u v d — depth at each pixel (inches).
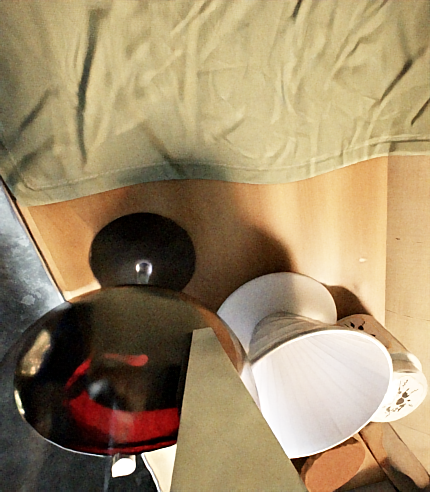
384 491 18.21
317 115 9.55
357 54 9.07
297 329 7.52
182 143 9.15
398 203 11.08
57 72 7.94
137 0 7.69
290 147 9.78
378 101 9.67
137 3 7.70
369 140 10.16
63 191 9.04
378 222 11.51
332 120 9.70
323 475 15.73
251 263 11.21
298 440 9.17
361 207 11.13
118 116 8.58
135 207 9.66
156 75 8.30
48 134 8.44
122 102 8.46
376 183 10.86
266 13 8.27
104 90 8.27
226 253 10.87
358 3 8.61
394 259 12.10
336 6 8.53
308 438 9.22
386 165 10.67
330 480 16.15
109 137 8.74
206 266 10.92
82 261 10.03
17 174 8.67
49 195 9.02
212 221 10.30
